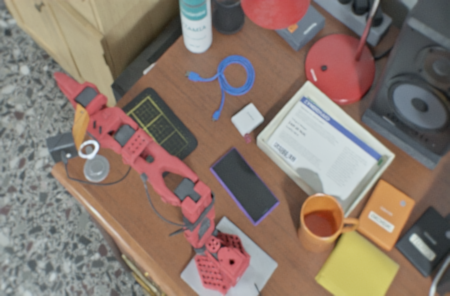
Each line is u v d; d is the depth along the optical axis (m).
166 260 1.134
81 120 0.929
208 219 1.022
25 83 2.160
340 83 1.260
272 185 1.192
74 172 1.208
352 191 1.174
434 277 1.118
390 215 1.150
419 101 1.076
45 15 1.794
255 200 1.169
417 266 1.112
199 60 1.311
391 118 1.179
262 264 1.116
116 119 0.958
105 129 0.949
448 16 0.957
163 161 0.935
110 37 1.588
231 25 1.308
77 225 1.948
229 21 1.294
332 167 1.195
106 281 1.875
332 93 1.256
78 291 1.864
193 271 1.112
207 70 1.300
